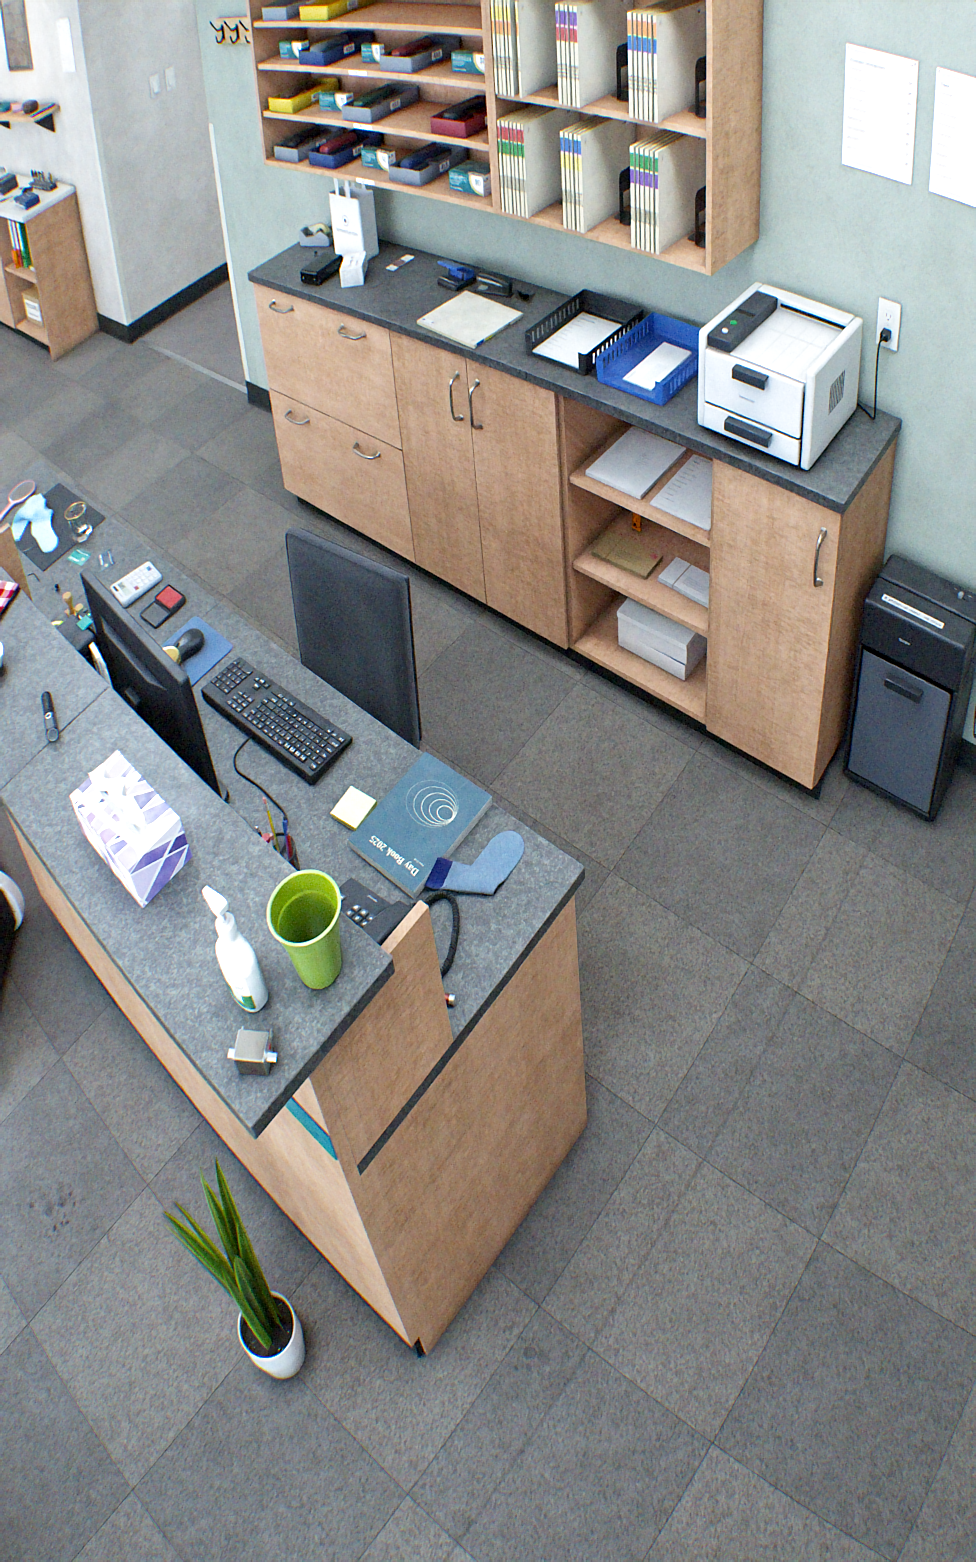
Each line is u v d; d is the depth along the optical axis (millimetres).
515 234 3499
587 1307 2172
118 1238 2238
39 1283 2120
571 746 3387
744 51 2538
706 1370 2052
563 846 3110
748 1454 1910
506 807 3222
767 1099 2515
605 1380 2050
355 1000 1467
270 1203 2342
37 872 2703
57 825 1700
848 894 2933
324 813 2181
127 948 1522
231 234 4603
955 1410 1911
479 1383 2049
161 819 1604
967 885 2917
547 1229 2309
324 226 3923
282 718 2351
